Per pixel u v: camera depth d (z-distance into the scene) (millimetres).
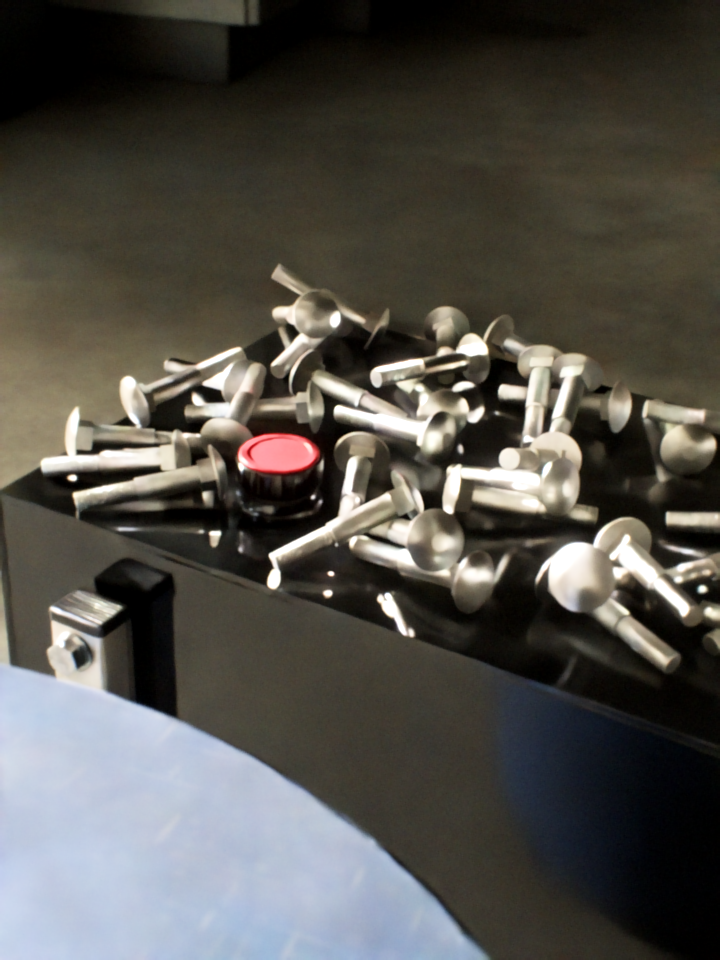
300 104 2517
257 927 331
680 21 3085
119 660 679
